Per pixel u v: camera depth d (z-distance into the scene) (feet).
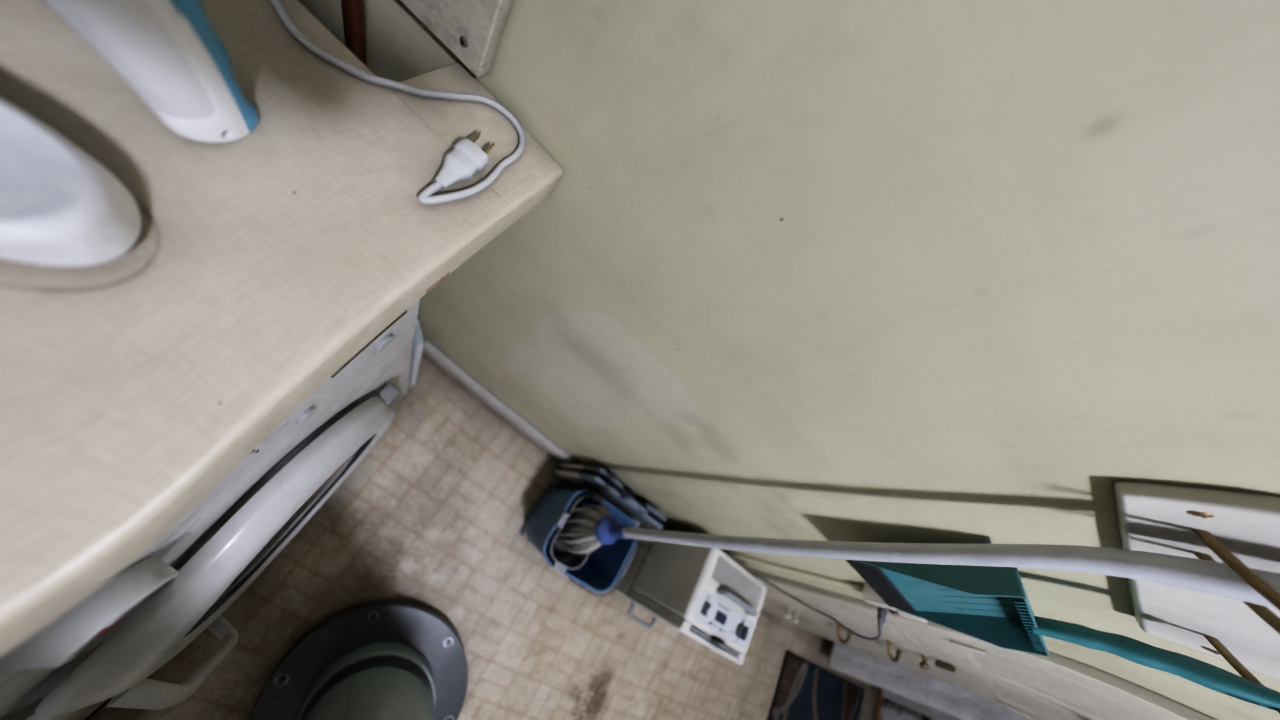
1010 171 0.491
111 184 0.397
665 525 3.973
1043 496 0.939
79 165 0.374
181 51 0.389
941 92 0.470
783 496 1.880
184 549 0.839
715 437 1.749
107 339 0.408
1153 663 0.963
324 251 0.594
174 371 0.443
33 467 0.361
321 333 0.571
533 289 1.540
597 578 3.224
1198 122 0.377
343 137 0.643
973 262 0.625
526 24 0.697
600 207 1.016
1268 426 0.560
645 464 2.618
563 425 2.898
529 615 3.350
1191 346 0.521
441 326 2.554
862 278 0.783
